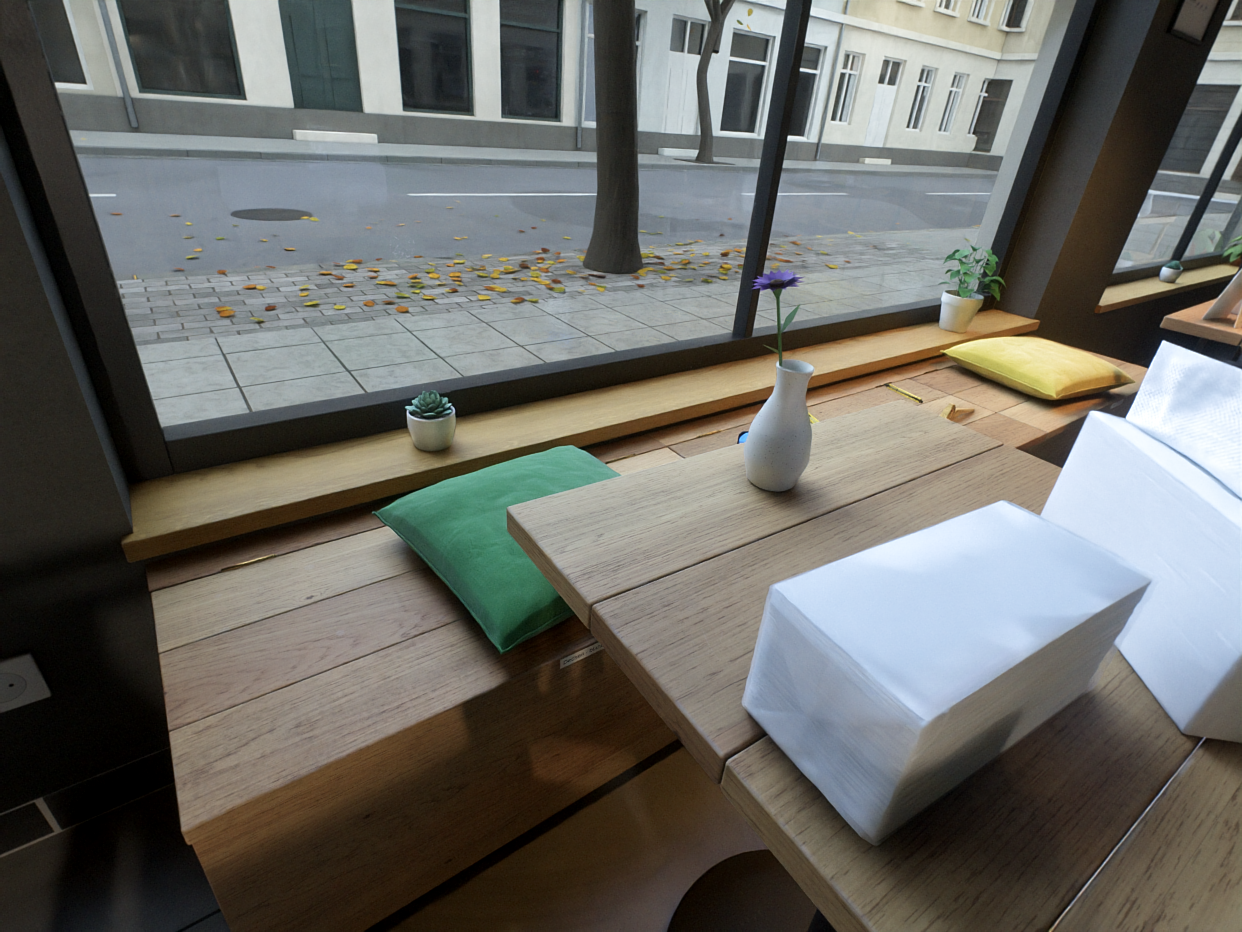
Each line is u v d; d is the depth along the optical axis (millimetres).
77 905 918
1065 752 391
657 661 430
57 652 884
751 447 626
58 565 838
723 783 375
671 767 1186
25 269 696
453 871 920
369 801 753
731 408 1527
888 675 303
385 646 801
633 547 540
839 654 319
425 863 872
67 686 911
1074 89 2087
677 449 1331
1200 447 461
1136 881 325
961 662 313
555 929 939
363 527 1012
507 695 817
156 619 810
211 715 698
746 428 1448
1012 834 342
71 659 898
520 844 1042
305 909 769
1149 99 2117
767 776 361
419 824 827
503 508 905
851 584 360
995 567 385
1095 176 2131
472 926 934
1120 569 396
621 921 955
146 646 953
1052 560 397
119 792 1031
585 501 596
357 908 827
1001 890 316
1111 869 330
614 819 1091
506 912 953
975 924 302
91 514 835
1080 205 2160
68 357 750
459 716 744
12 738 898
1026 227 2291
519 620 768
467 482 959
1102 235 2380
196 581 876
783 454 608
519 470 995
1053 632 336
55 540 824
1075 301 2507
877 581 364
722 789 377
